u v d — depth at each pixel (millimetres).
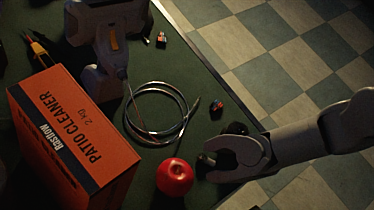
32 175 681
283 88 1851
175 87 891
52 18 896
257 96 1770
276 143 560
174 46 963
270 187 1517
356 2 2506
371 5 2498
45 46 845
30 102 499
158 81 886
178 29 1001
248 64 1870
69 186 511
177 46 967
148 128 808
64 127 494
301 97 1854
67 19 612
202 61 963
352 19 2377
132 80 865
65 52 838
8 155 688
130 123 802
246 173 573
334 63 2078
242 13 2078
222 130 802
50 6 914
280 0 2255
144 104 839
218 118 879
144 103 840
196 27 1906
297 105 1815
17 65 797
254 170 566
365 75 2102
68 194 545
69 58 842
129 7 657
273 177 1548
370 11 2497
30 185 671
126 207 701
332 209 1547
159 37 948
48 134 482
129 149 505
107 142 501
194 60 957
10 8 875
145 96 852
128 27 696
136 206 707
